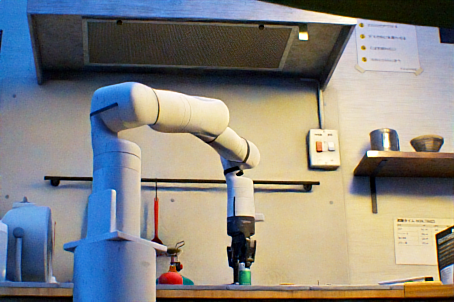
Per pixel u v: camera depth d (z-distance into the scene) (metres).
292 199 2.830
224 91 2.942
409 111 3.001
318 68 2.929
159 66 2.873
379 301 2.159
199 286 2.096
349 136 2.944
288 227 2.794
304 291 2.119
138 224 1.755
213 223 2.774
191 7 2.530
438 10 1.058
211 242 2.751
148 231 2.742
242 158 2.457
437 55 3.094
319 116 2.945
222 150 2.383
